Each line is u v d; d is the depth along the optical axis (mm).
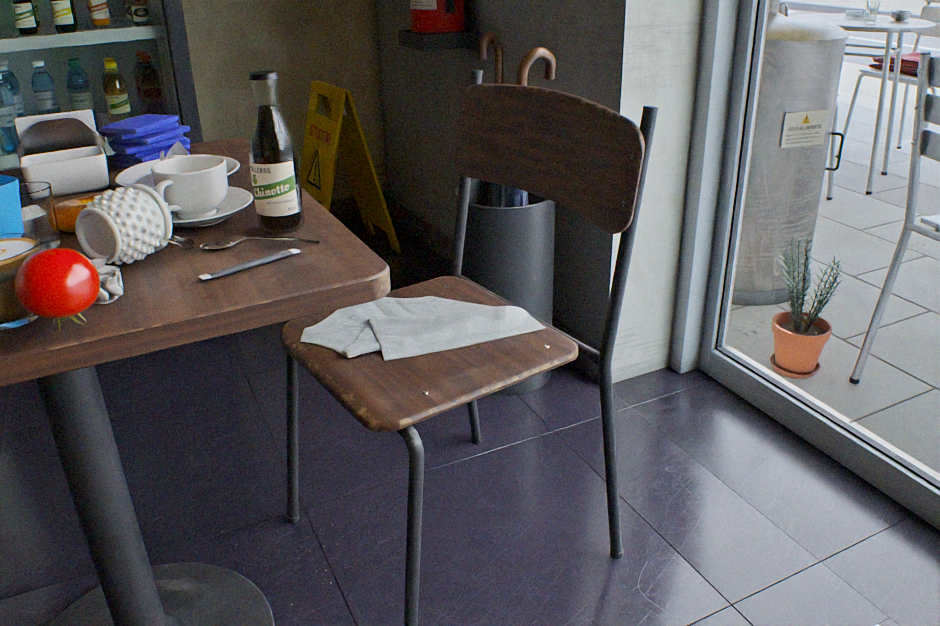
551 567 1431
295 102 2933
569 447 1766
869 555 1432
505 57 2104
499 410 1908
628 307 1934
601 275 1902
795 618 1305
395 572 1426
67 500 1619
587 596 1365
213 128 2836
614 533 1416
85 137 1126
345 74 2976
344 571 1430
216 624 1283
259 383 2043
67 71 2461
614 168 1155
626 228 1156
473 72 1420
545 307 1911
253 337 2279
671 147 1799
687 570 1415
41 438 1826
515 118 1348
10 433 1845
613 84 1696
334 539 1508
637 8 1615
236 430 1849
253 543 1500
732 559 1436
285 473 1697
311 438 1815
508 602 1357
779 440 1770
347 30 2914
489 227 1779
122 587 1137
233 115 2850
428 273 2683
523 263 1817
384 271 795
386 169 3198
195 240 886
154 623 1195
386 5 2818
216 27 2706
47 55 2418
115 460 1075
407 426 1079
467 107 1431
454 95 2451
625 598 1358
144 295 751
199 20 2673
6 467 1723
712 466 1690
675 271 1959
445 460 1731
